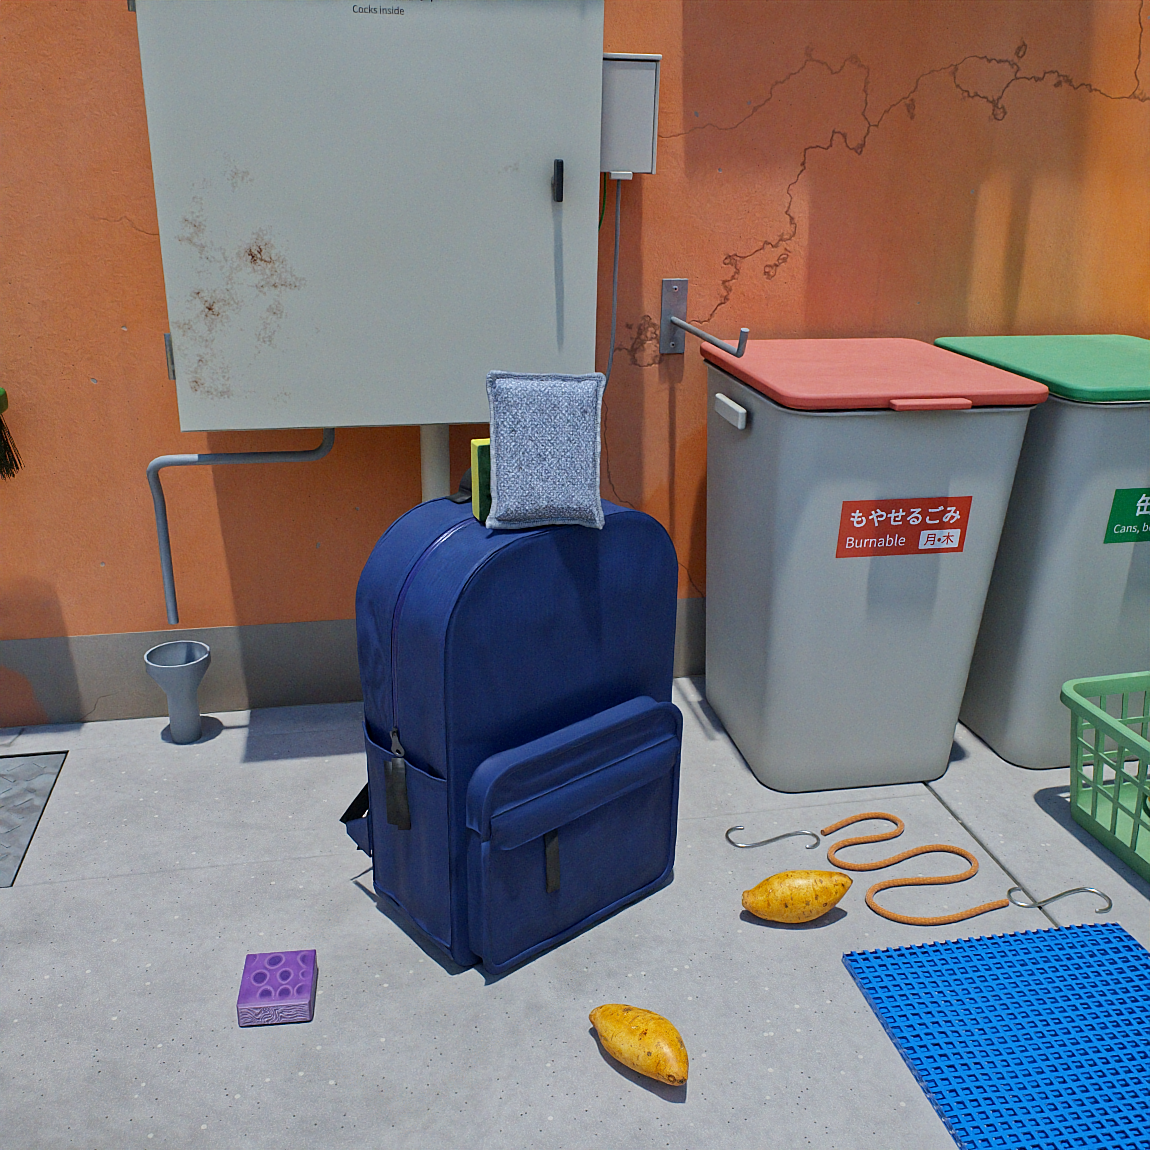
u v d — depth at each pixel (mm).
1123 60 1541
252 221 1184
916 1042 1020
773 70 1453
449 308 1257
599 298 1513
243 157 1161
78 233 1358
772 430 1286
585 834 1120
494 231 1237
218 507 1509
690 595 1699
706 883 1255
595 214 1253
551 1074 993
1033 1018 1056
